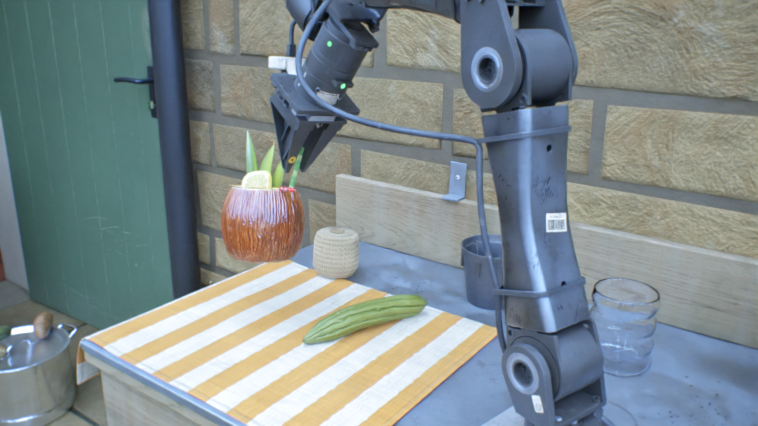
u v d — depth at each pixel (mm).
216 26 1357
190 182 1463
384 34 1124
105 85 2206
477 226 1073
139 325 895
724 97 843
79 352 886
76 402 2158
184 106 1410
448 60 1062
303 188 1325
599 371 582
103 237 2436
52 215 2590
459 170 1087
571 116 965
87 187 2412
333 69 773
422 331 898
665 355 851
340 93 803
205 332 886
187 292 1523
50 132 2453
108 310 2541
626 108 917
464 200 1086
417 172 1149
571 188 990
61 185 2502
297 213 854
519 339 585
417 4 620
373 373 793
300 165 879
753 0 799
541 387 553
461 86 1062
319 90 786
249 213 824
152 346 848
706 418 722
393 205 1165
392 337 879
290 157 840
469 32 554
